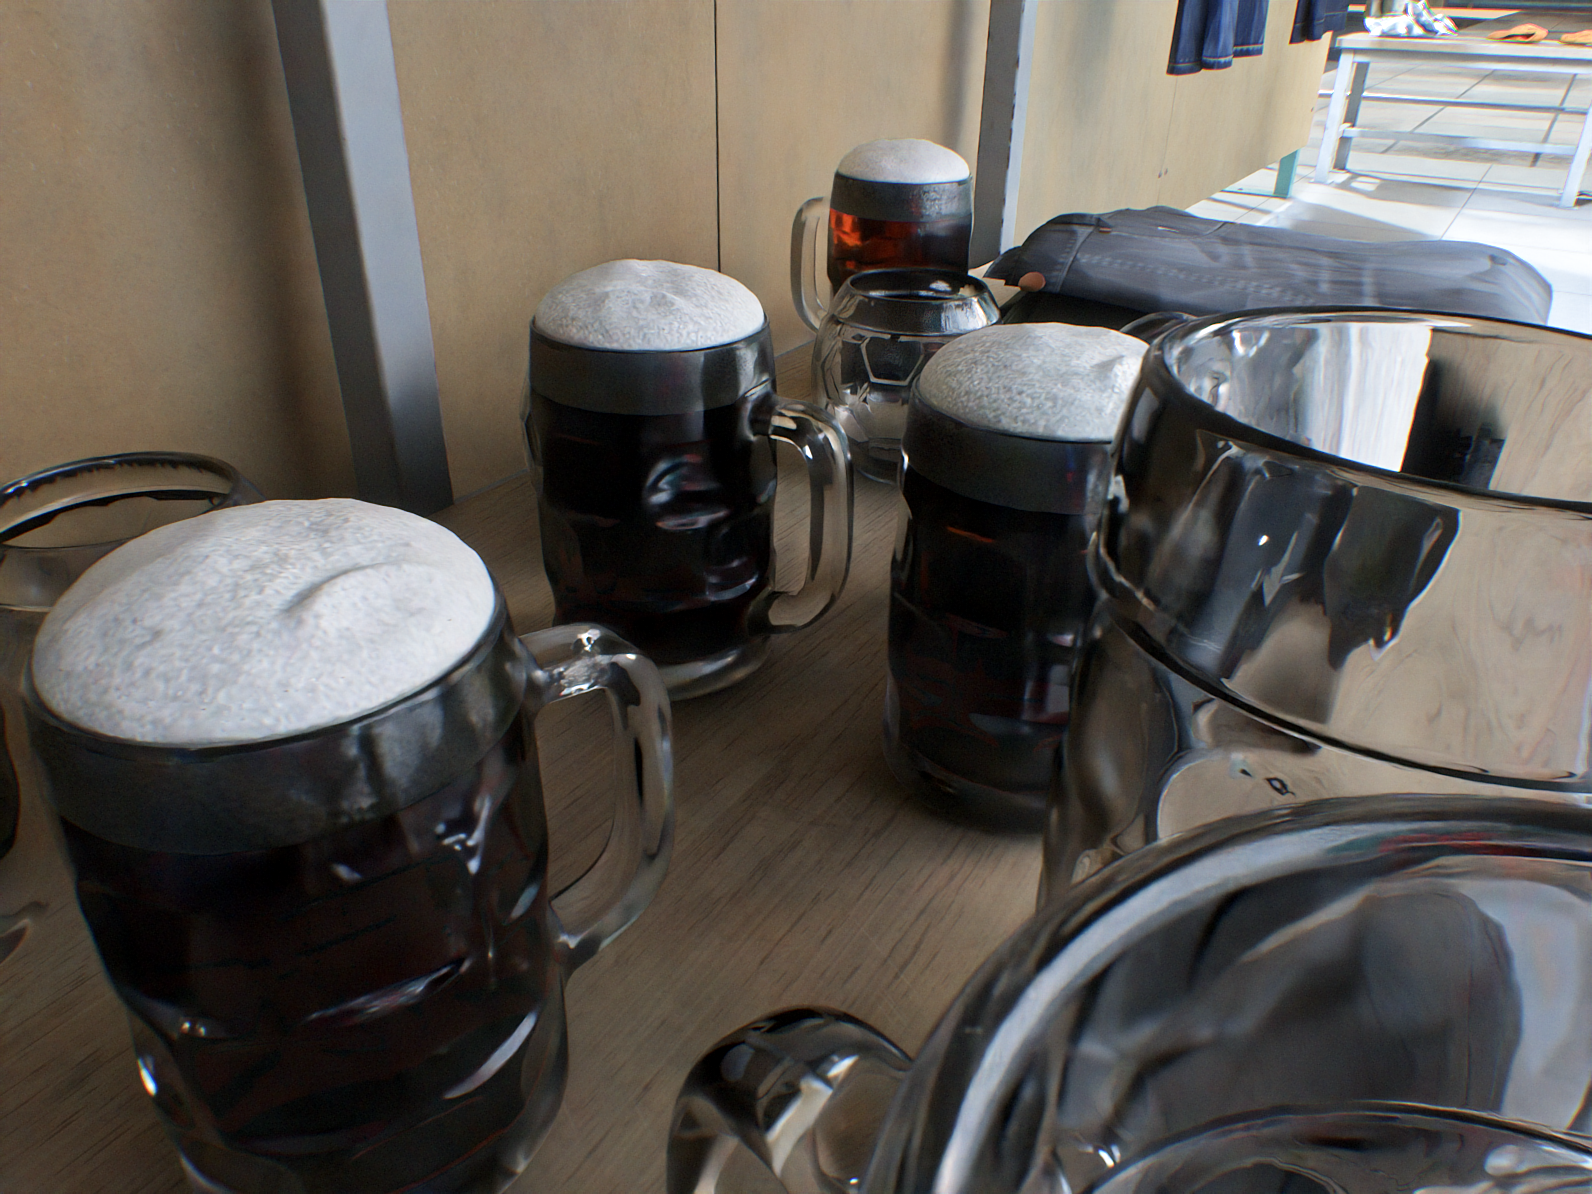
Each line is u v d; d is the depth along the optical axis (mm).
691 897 363
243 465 582
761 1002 327
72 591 216
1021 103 1113
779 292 959
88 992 326
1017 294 851
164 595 203
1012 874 375
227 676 193
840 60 944
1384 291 715
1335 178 3056
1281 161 2746
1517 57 2653
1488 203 2762
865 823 396
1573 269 2155
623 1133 290
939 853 383
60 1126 289
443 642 214
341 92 501
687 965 338
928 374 355
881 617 520
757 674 477
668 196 806
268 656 197
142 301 517
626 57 734
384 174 530
